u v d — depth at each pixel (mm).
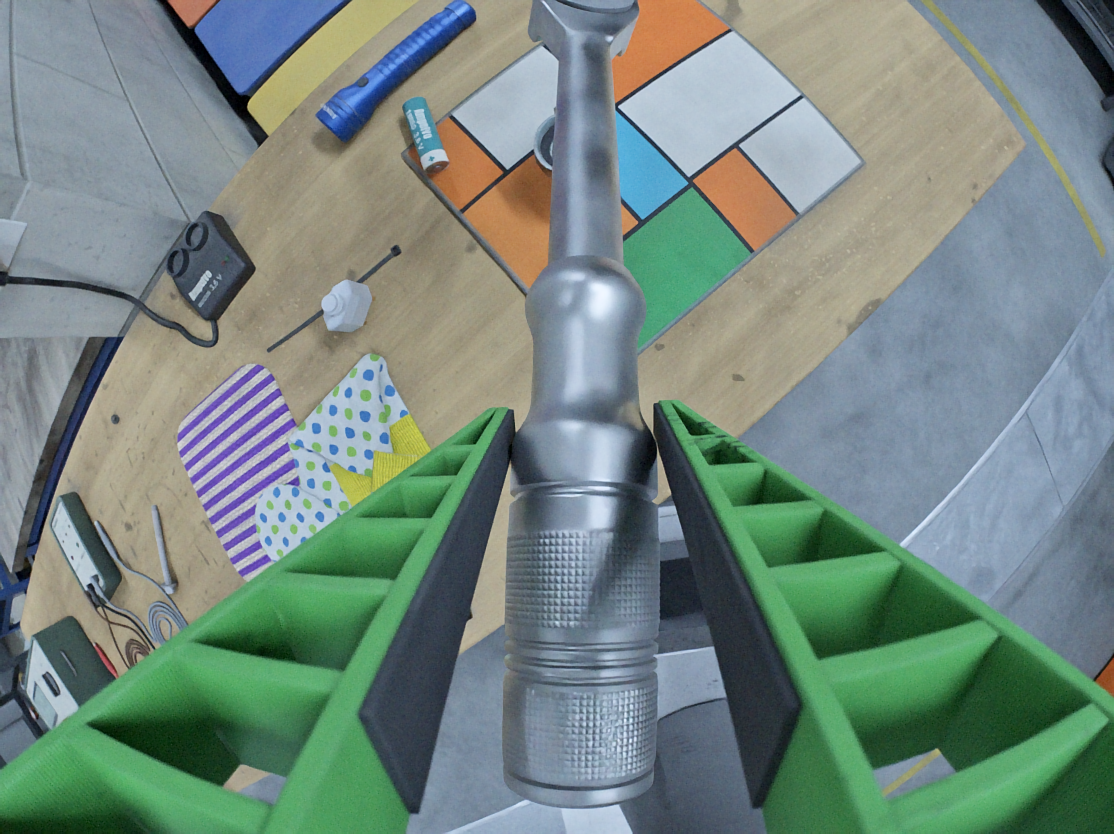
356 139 360
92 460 420
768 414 1137
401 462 368
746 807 360
